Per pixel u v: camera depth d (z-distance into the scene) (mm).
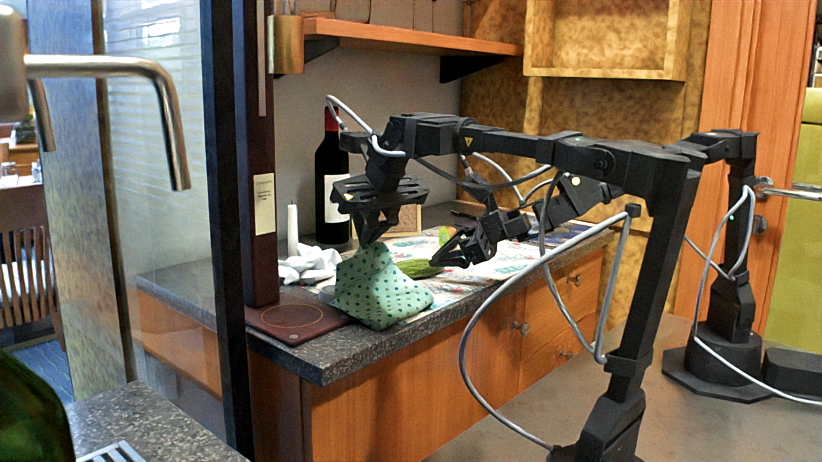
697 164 522
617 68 1403
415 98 1575
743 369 949
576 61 1468
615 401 574
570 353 1362
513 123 1630
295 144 1284
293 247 1154
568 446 676
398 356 877
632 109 1398
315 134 1324
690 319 1385
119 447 493
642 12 1338
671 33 1195
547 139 580
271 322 827
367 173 820
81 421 576
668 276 545
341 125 872
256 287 867
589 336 1527
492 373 1127
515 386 1221
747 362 948
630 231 1464
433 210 1639
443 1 1594
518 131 1624
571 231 1424
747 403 916
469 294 980
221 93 702
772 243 1284
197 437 561
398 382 889
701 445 808
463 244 946
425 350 931
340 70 1347
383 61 1453
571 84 1489
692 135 948
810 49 1174
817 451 783
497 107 1654
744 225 932
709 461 770
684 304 1389
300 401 760
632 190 503
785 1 1177
